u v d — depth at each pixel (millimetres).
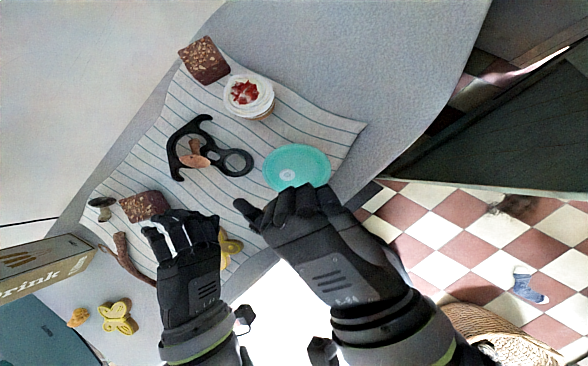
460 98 969
